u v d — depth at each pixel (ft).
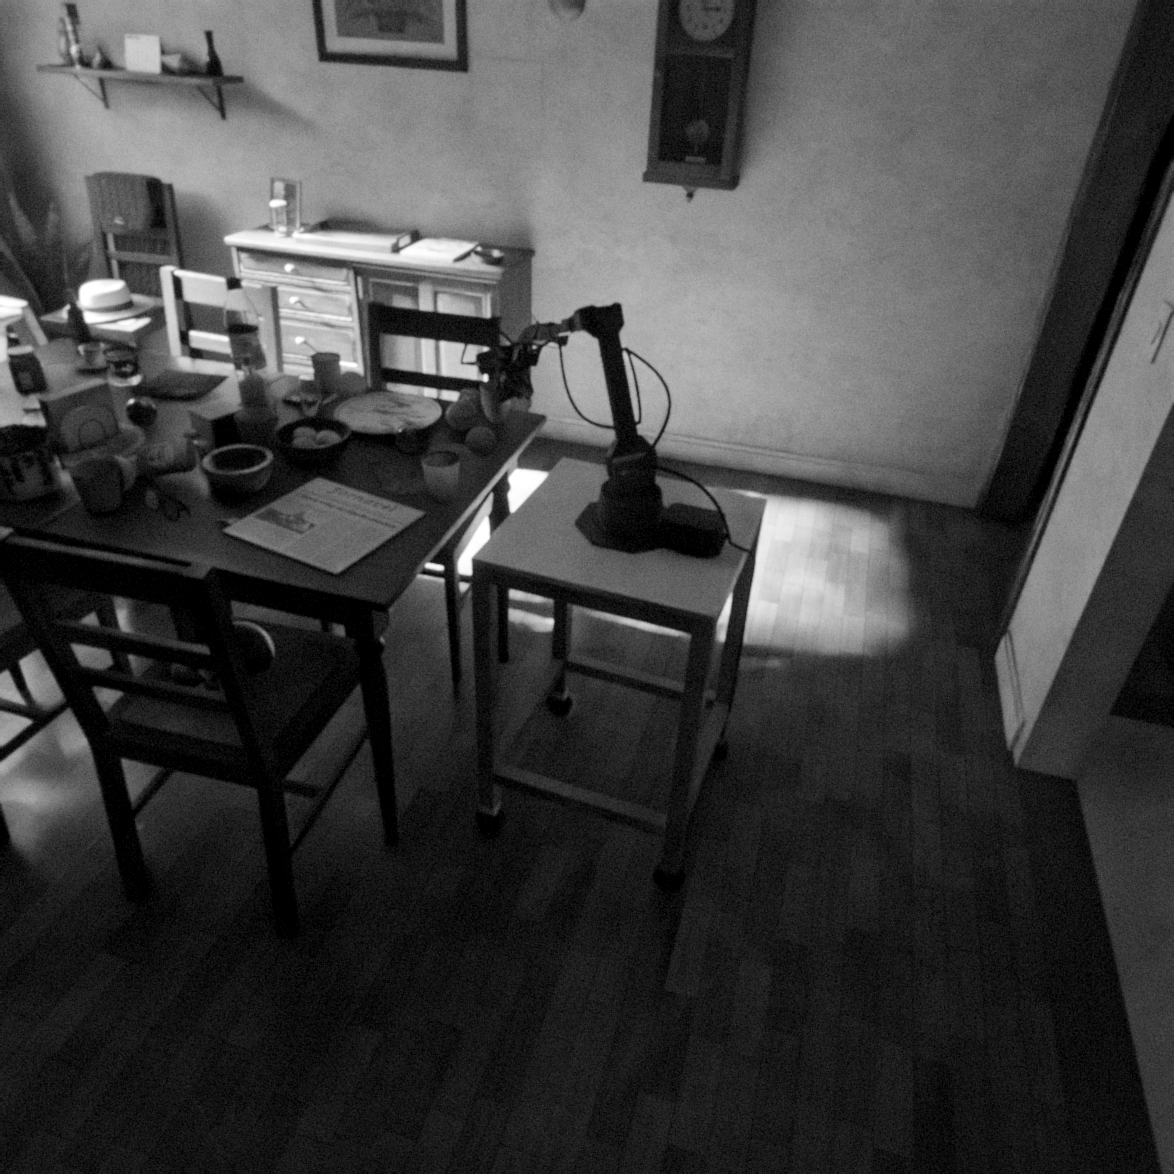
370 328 8.301
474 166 11.362
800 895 6.654
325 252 11.177
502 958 6.128
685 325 11.669
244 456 6.405
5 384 7.640
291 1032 5.643
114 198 12.241
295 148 11.901
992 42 9.215
